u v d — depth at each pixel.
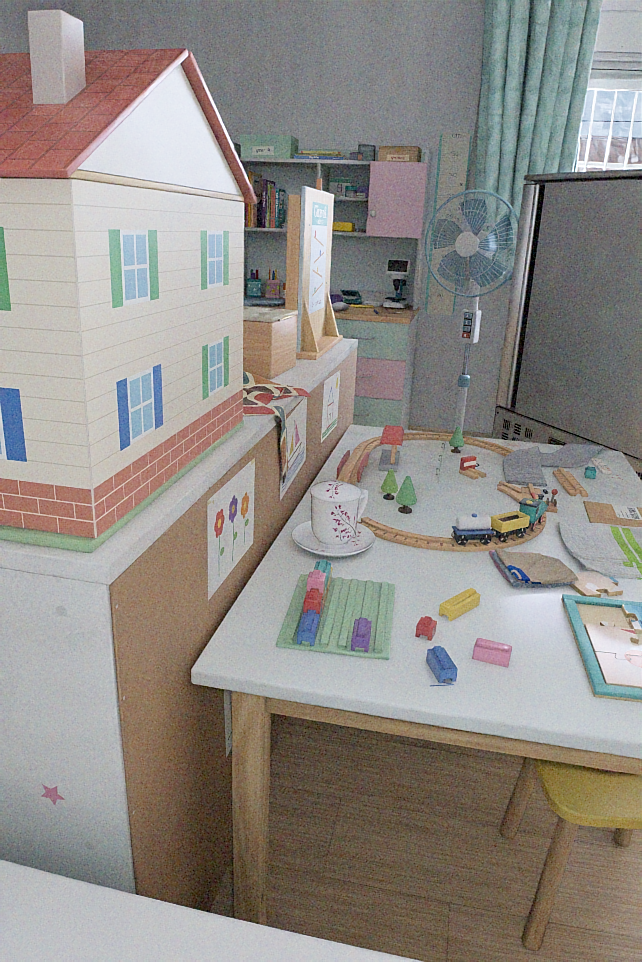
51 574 0.658
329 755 1.514
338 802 1.388
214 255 0.886
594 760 0.835
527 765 1.238
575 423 2.228
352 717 0.888
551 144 2.911
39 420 0.632
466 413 3.787
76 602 0.663
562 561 1.182
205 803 1.026
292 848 1.276
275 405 1.222
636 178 1.973
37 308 0.595
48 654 0.693
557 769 1.076
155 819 0.827
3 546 0.665
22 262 0.584
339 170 3.481
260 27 3.354
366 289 3.652
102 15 3.483
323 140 3.473
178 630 0.838
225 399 0.994
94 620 0.665
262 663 0.870
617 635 0.943
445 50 3.224
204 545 0.898
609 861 1.271
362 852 1.275
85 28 3.522
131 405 0.705
